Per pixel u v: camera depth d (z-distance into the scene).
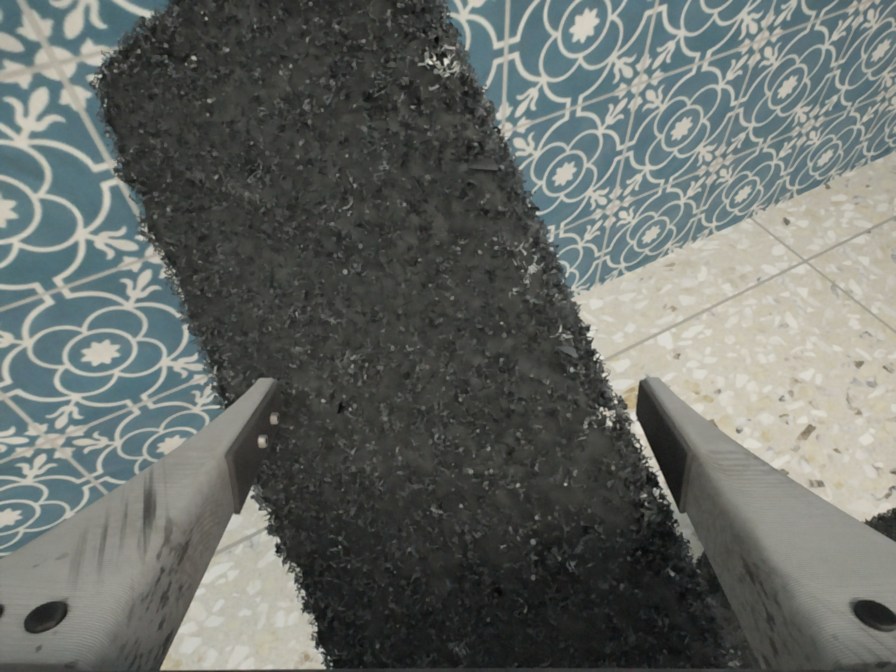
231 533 0.415
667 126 0.436
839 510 0.098
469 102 0.127
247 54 0.144
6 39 0.224
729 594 0.100
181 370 0.372
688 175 0.490
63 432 0.361
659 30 0.371
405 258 0.135
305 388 0.148
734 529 0.098
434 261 0.134
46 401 0.340
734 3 0.386
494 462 0.135
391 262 0.137
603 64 0.368
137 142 0.159
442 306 0.134
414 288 0.136
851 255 0.554
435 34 0.128
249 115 0.147
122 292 0.317
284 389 0.151
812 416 0.458
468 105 0.127
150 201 0.159
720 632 0.134
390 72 0.132
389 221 0.137
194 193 0.153
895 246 0.559
